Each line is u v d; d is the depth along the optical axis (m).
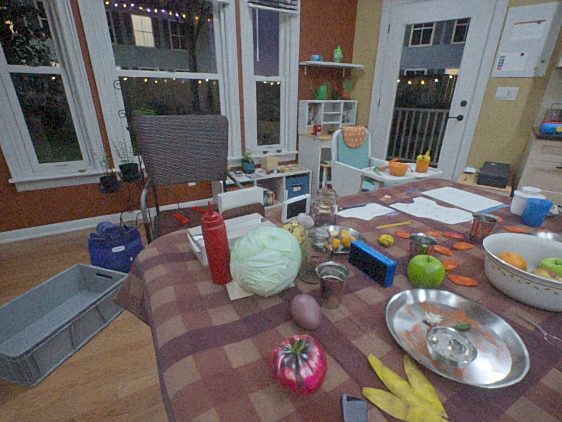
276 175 3.051
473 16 2.700
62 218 2.546
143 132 1.747
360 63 3.437
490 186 2.488
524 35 2.535
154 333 0.562
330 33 3.220
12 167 2.247
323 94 3.249
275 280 0.588
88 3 2.146
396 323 0.586
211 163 1.944
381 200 1.252
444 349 0.525
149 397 1.201
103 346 1.435
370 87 3.453
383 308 0.630
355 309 0.626
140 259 0.796
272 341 0.542
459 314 0.613
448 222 1.054
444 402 0.439
